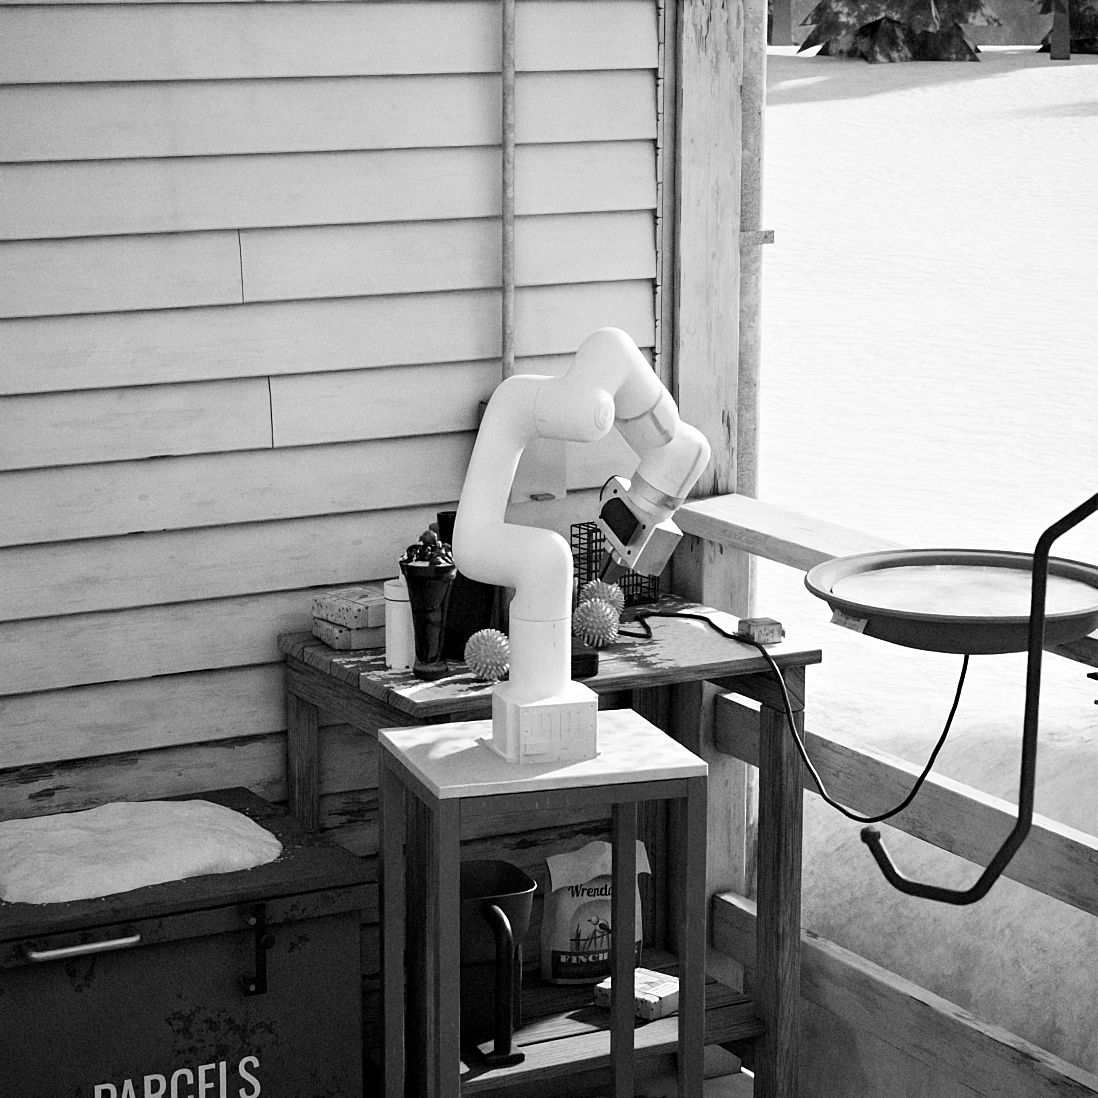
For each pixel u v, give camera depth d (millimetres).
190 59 4318
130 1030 3953
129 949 3933
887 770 4409
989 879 1948
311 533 4542
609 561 4262
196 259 4378
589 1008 4616
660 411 4094
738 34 4724
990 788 4809
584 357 4008
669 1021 4563
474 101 4552
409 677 4265
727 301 4795
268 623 4528
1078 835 4070
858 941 4806
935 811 4315
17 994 3868
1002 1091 4235
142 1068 3971
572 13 4610
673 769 3930
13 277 4248
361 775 4643
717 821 4848
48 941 3852
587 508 4766
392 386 4565
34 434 4301
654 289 4757
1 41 4184
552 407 3990
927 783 4326
